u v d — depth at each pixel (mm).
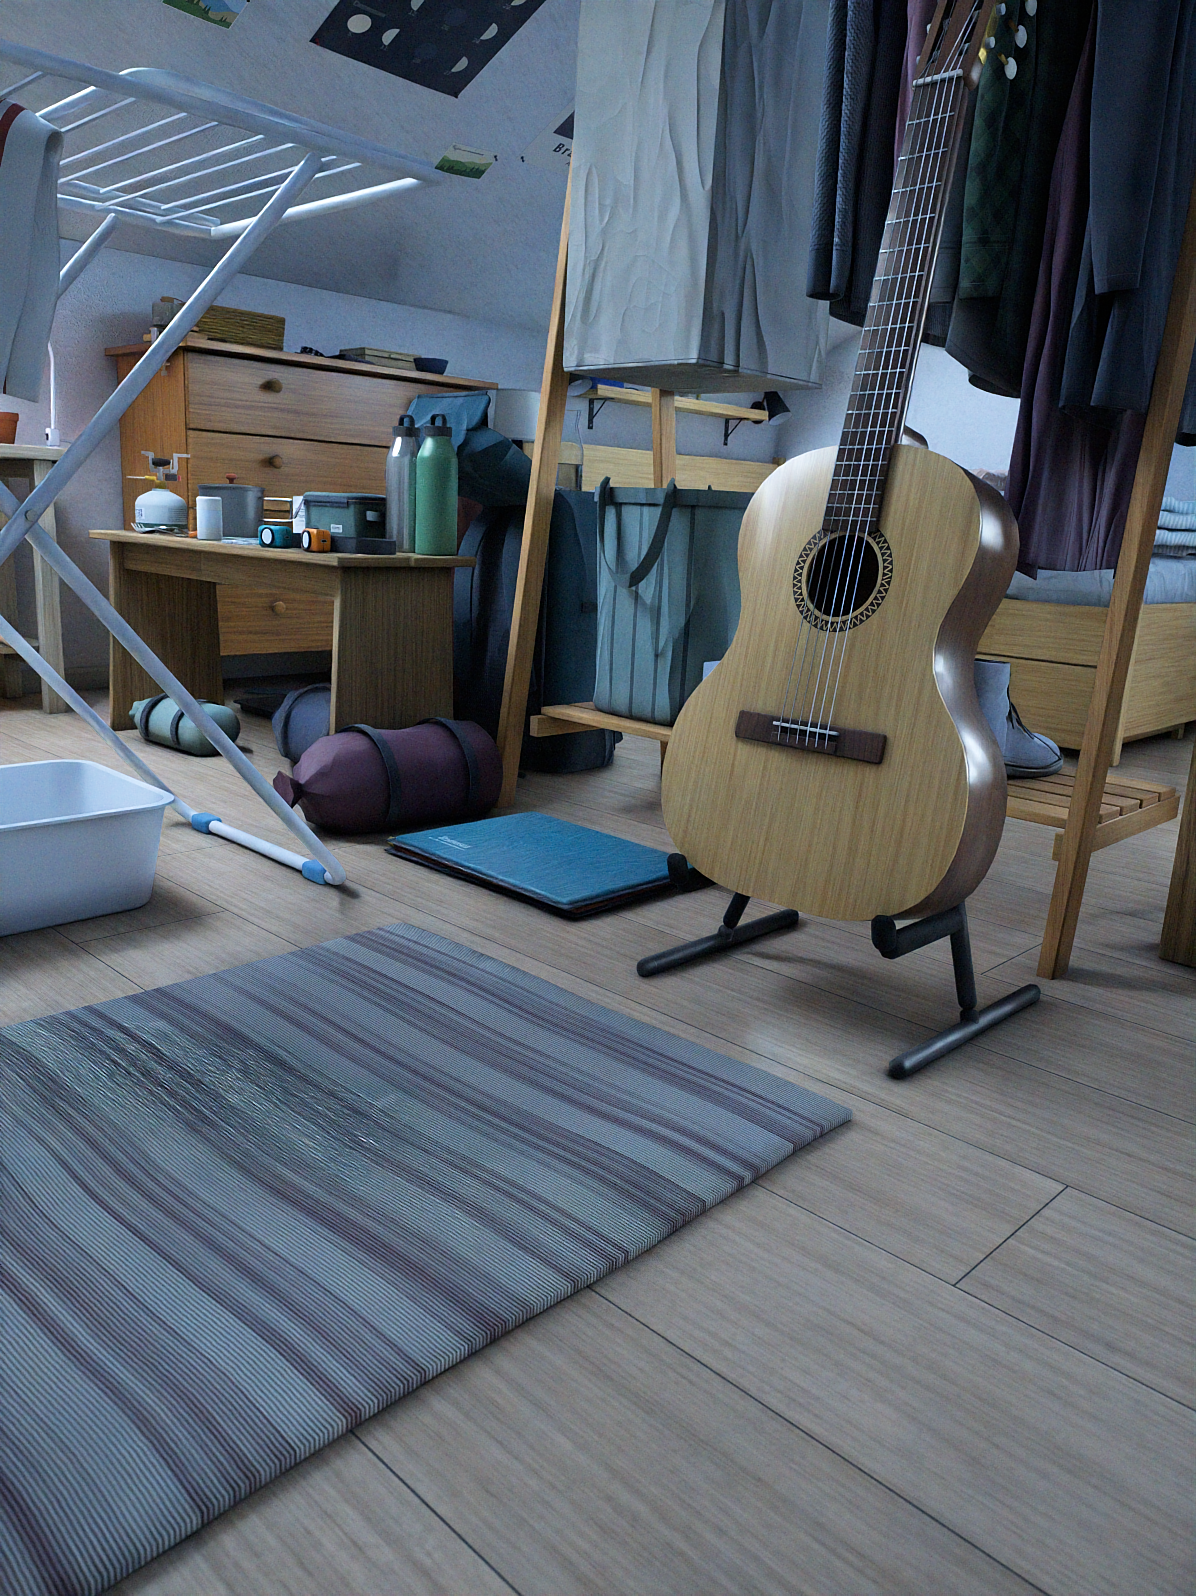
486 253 3433
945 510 1136
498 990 1276
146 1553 582
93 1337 730
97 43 2330
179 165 1499
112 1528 592
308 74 2560
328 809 1834
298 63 2521
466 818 2014
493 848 1749
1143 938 1576
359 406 3112
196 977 1297
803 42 1783
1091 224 1272
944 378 4476
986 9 1156
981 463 4420
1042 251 1351
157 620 2612
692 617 1894
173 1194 884
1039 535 1400
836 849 1191
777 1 1725
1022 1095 1118
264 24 2394
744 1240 872
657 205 1776
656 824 2036
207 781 2184
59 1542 583
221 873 1657
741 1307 798
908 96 1404
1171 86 1228
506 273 3569
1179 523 2856
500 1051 1142
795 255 1868
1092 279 1303
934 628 1135
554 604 2309
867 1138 1026
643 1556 603
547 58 2708
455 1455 661
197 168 2757
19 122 1223
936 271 1403
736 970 1394
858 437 1194
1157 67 1202
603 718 1999
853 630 1196
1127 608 1350
